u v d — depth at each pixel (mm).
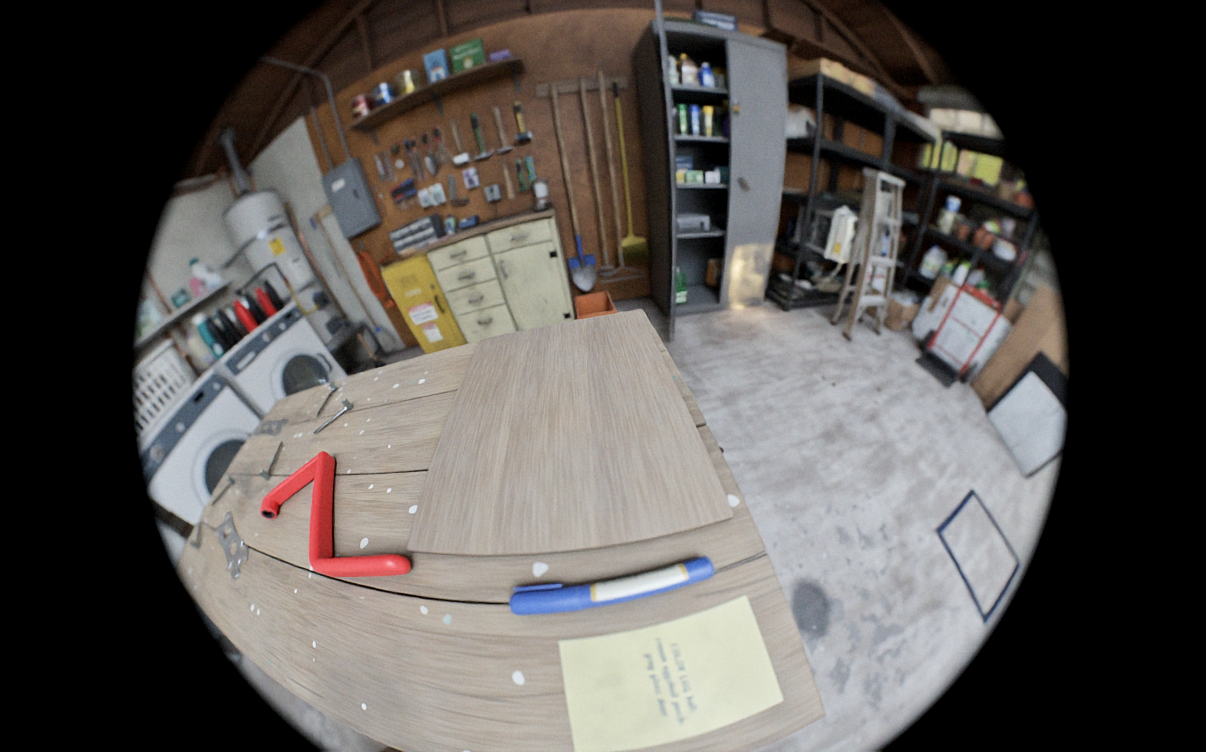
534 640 115
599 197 1569
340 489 208
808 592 541
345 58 570
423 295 1512
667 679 91
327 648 82
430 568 152
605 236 1868
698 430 228
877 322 1433
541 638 116
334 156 992
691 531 162
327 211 1216
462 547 159
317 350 1253
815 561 608
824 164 1470
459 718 70
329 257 1464
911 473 686
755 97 912
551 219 1317
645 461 203
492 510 183
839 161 1363
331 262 1446
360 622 108
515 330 1743
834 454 887
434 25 649
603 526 167
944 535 437
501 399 282
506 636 117
